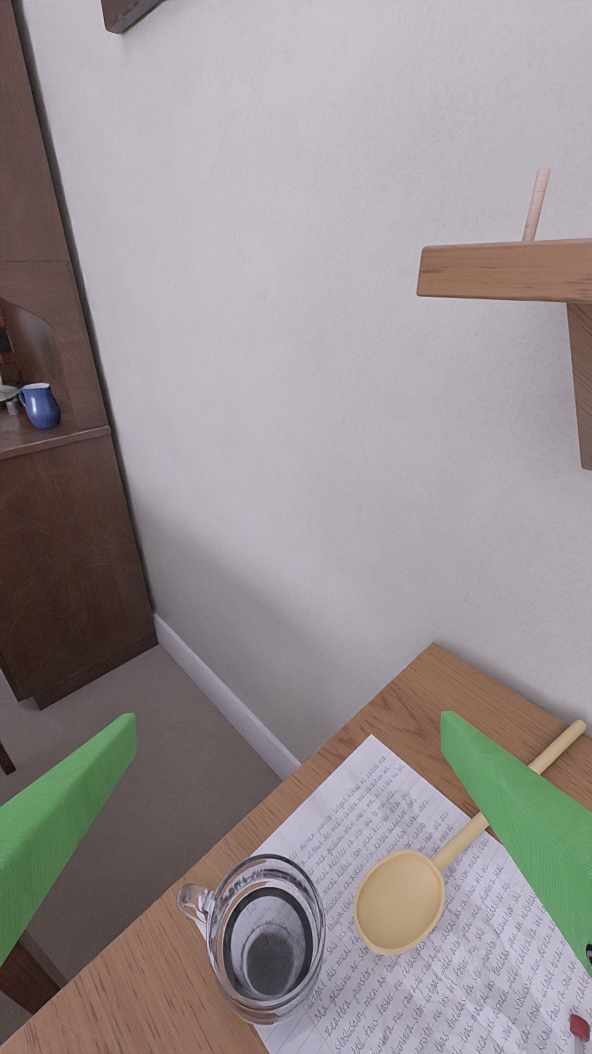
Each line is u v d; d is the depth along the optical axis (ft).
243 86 1.582
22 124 2.630
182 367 2.595
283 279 1.769
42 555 3.713
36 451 3.371
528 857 0.247
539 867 0.237
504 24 1.004
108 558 4.156
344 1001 0.908
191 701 4.364
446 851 1.092
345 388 1.734
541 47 0.972
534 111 1.019
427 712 1.491
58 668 4.242
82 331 3.275
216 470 2.735
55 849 0.253
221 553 3.110
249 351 2.088
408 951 0.973
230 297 2.050
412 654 2.002
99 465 3.752
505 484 1.391
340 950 0.976
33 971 1.529
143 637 4.831
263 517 2.526
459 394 1.397
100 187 2.552
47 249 2.942
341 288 1.581
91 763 0.304
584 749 1.371
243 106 1.613
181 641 4.536
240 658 3.550
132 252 2.548
